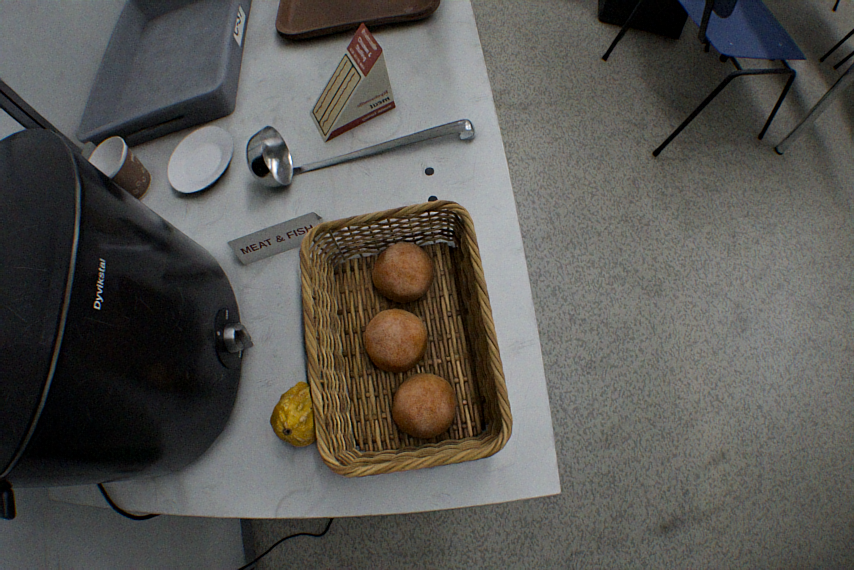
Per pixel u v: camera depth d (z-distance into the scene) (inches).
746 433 45.87
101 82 24.15
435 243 21.77
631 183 55.47
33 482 9.83
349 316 20.98
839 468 43.24
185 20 28.46
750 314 49.85
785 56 40.22
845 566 39.08
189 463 18.24
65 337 9.48
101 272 11.05
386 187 23.02
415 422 17.74
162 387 14.03
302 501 18.84
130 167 21.57
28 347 8.71
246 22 27.30
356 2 26.78
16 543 15.67
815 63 61.90
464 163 23.20
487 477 18.86
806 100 59.23
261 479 19.17
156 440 14.49
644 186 55.29
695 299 50.79
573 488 45.65
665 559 42.54
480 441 18.03
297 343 20.93
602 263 52.61
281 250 22.14
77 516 21.57
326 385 18.09
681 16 58.17
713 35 41.01
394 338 18.57
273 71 25.99
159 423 14.28
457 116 24.10
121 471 13.79
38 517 18.14
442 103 24.41
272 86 25.60
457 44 25.74
